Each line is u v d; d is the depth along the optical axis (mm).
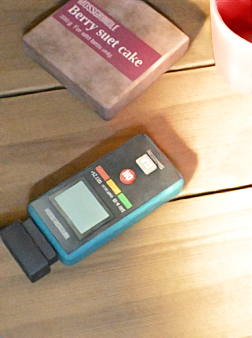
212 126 663
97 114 665
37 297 586
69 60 658
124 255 604
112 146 651
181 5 726
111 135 656
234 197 632
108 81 649
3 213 618
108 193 599
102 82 648
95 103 647
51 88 682
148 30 676
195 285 595
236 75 648
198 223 619
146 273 598
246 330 579
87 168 609
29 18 713
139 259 603
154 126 661
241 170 644
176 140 656
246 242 613
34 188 630
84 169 612
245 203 629
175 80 685
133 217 596
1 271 595
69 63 656
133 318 581
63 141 652
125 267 600
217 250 609
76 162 642
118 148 619
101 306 584
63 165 641
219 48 634
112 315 581
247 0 670
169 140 655
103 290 590
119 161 613
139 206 595
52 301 585
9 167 638
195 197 631
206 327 579
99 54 662
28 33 670
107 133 657
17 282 591
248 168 645
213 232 616
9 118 661
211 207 627
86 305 584
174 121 664
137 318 581
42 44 665
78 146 650
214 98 677
